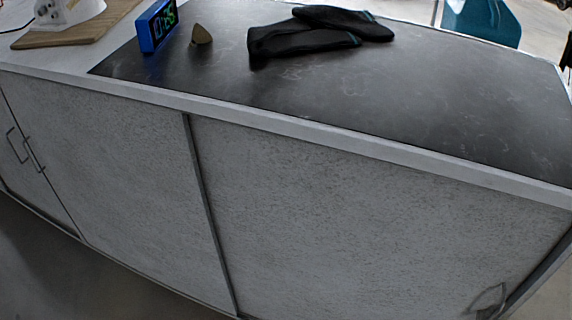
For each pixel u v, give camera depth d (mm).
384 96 507
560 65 1680
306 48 597
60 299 1178
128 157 706
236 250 814
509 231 470
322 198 584
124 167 740
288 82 537
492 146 427
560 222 418
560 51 2647
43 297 1176
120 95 575
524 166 398
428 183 479
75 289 1217
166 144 622
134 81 559
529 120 466
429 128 455
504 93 516
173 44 647
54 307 1150
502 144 429
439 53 606
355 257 656
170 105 541
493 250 508
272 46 603
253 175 613
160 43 644
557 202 373
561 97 513
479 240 507
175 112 558
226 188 669
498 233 482
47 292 1194
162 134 608
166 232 861
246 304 1025
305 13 657
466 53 611
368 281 694
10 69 687
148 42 607
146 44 611
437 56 597
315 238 663
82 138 742
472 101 499
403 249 589
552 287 1124
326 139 466
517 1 3598
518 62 596
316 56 592
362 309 783
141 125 617
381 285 687
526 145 426
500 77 552
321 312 871
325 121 469
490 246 505
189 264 938
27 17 903
